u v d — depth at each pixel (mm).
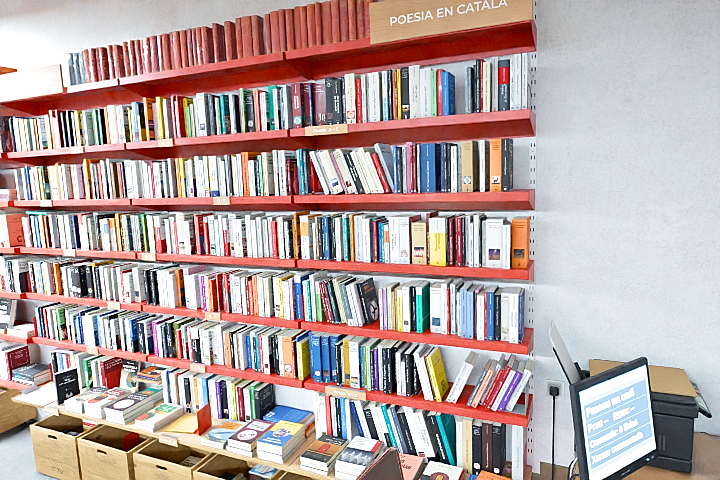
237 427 2555
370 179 2083
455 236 2000
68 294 3013
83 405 2843
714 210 1788
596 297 1993
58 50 3078
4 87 2938
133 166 2635
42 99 3101
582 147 1937
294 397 2697
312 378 2390
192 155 2735
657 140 1830
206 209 2747
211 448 2428
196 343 2629
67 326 3110
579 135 1935
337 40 2057
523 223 1881
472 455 2122
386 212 2319
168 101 2498
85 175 2804
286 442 2294
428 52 2118
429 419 2183
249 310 2457
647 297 1917
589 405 1413
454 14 1814
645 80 1819
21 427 3641
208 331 2591
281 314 2380
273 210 2563
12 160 3076
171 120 2519
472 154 1898
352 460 2129
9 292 3199
